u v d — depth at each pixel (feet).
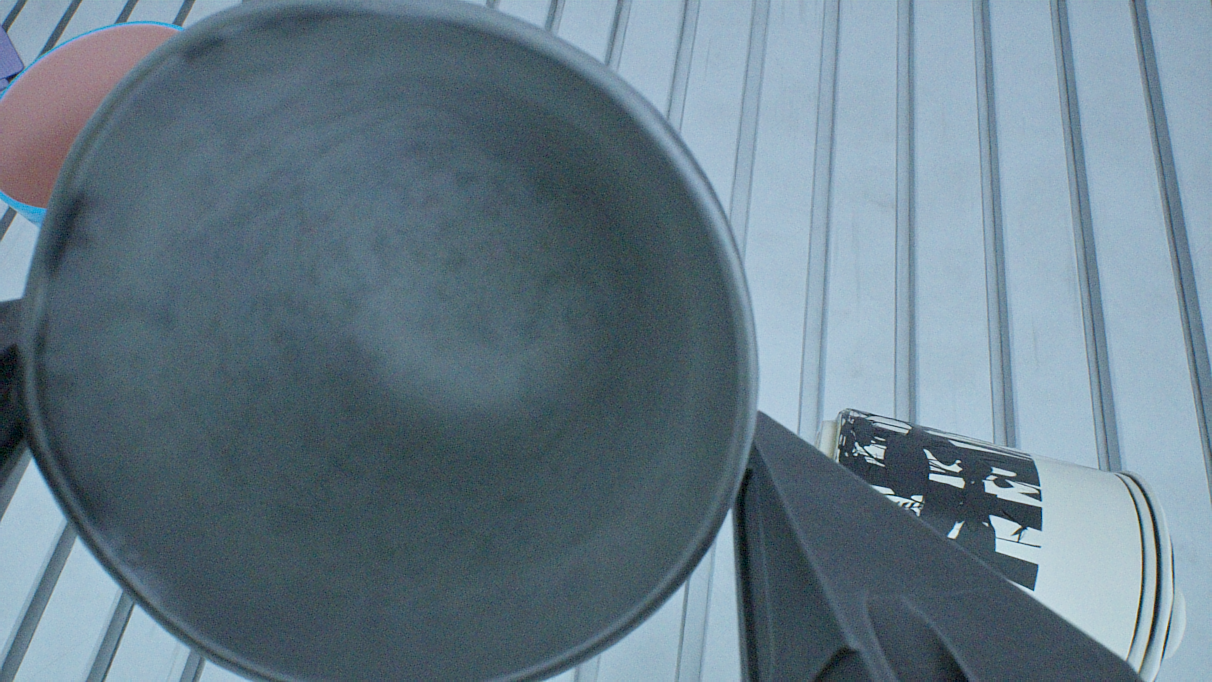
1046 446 1.089
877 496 0.337
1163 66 1.351
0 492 1.225
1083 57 1.376
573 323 0.497
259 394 0.421
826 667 0.256
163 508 0.342
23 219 1.456
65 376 0.314
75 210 0.298
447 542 0.417
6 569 1.162
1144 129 1.299
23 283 1.391
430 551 0.409
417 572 0.392
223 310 0.401
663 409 0.386
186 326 0.375
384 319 0.499
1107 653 0.266
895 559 0.293
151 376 0.352
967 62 1.397
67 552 1.197
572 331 0.498
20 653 1.134
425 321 0.507
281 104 0.334
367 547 0.402
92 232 0.309
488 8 0.280
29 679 1.089
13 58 1.645
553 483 0.443
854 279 1.231
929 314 1.193
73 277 0.310
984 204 1.312
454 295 0.506
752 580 0.339
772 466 0.342
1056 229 1.235
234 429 0.397
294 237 0.439
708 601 1.047
